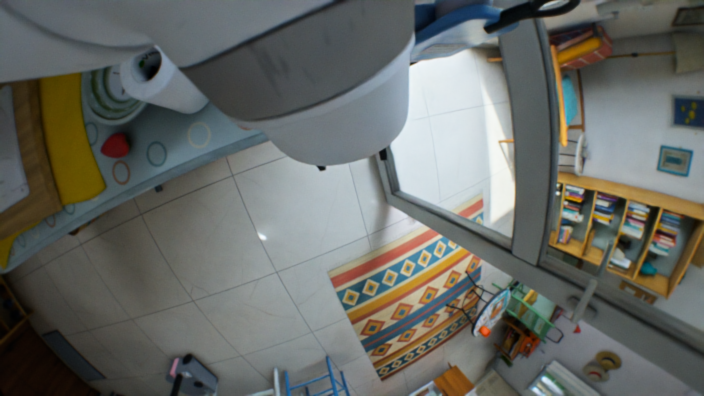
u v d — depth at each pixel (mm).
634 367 731
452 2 120
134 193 144
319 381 1480
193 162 161
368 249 1285
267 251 1064
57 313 528
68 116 91
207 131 158
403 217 1321
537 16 101
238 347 1130
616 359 976
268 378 1284
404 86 71
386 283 1408
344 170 1111
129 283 785
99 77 94
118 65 102
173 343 950
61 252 551
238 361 1155
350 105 63
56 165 93
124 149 119
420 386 2230
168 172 153
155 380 927
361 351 1535
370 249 1290
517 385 2772
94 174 118
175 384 768
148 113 132
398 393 2067
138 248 787
